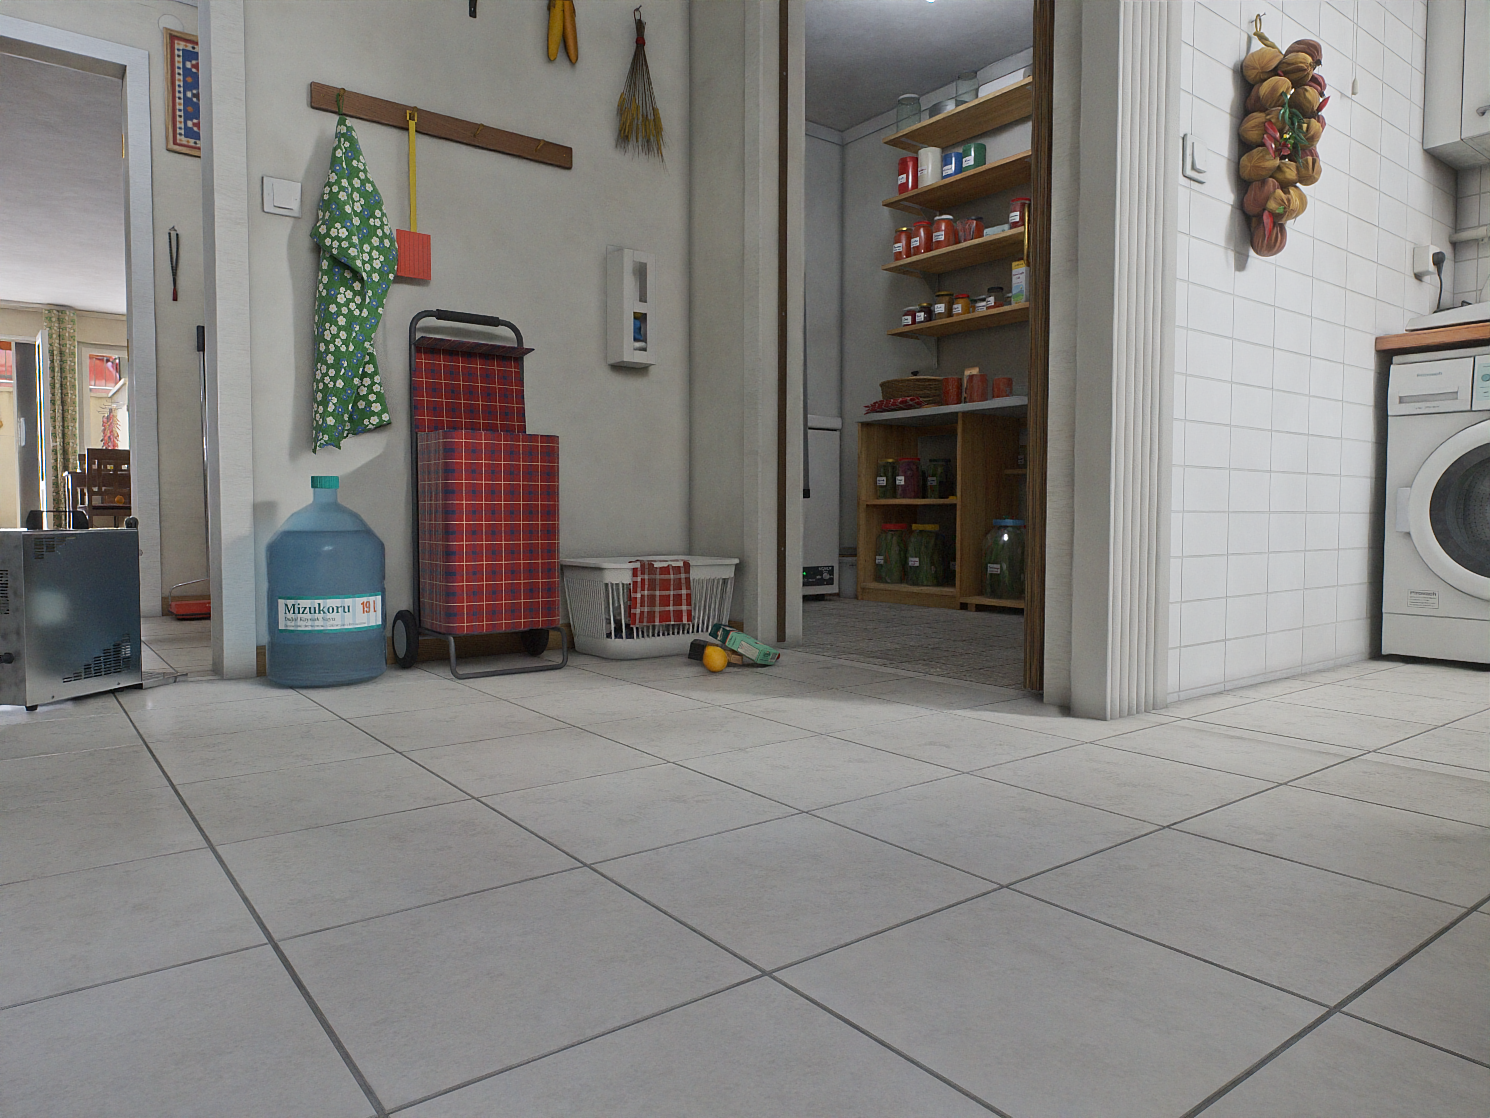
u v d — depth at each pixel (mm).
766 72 2836
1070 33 2011
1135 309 1933
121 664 2167
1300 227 2393
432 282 2644
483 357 2648
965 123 4350
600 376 2967
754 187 2853
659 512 3115
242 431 2363
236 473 2359
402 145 2582
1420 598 2635
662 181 3077
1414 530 2603
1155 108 1940
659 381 3097
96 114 4944
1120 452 1909
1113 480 1897
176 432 3804
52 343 9483
